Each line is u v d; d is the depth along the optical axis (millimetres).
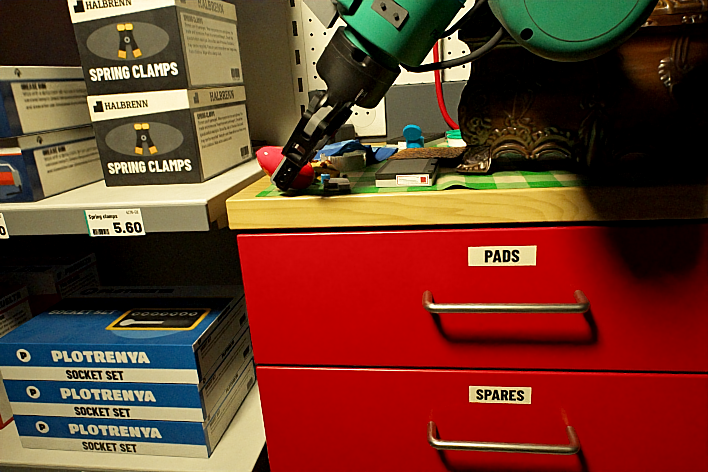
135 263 1143
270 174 560
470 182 562
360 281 578
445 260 557
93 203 601
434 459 636
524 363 580
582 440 599
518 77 557
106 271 1160
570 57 330
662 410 573
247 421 797
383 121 934
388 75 490
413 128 762
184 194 613
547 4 315
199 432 710
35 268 953
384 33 450
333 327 601
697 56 506
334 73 486
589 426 592
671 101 514
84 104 714
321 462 662
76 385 718
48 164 650
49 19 1005
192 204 579
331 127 522
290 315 604
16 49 1033
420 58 481
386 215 549
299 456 665
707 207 500
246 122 833
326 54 493
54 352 705
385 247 562
